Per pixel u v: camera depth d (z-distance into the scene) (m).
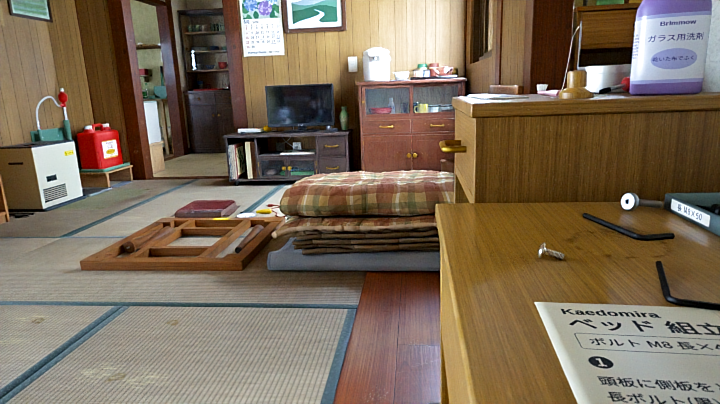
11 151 3.355
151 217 3.161
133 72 4.395
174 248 2.381
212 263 2.167
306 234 2.190
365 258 2.066
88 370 1.427
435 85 3.753
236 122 4.363
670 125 0.606
